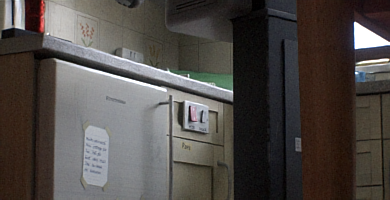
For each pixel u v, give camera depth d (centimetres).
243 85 223.5
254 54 221.8
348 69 94.7
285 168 218.1
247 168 219.6
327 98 92.9
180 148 280.7
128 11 368.4
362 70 355.5
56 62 227.2
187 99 286.5
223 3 220.6
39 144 225.2
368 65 363.6
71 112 230.8
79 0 340.7
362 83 292.1
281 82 220.6
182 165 282.4
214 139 299.4
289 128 220.3
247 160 219.9
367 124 291.9
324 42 93.8
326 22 93.9
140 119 257.5
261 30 220.8
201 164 290.9
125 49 358.7
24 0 254.6
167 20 236.1
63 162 226.4
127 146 250.9
